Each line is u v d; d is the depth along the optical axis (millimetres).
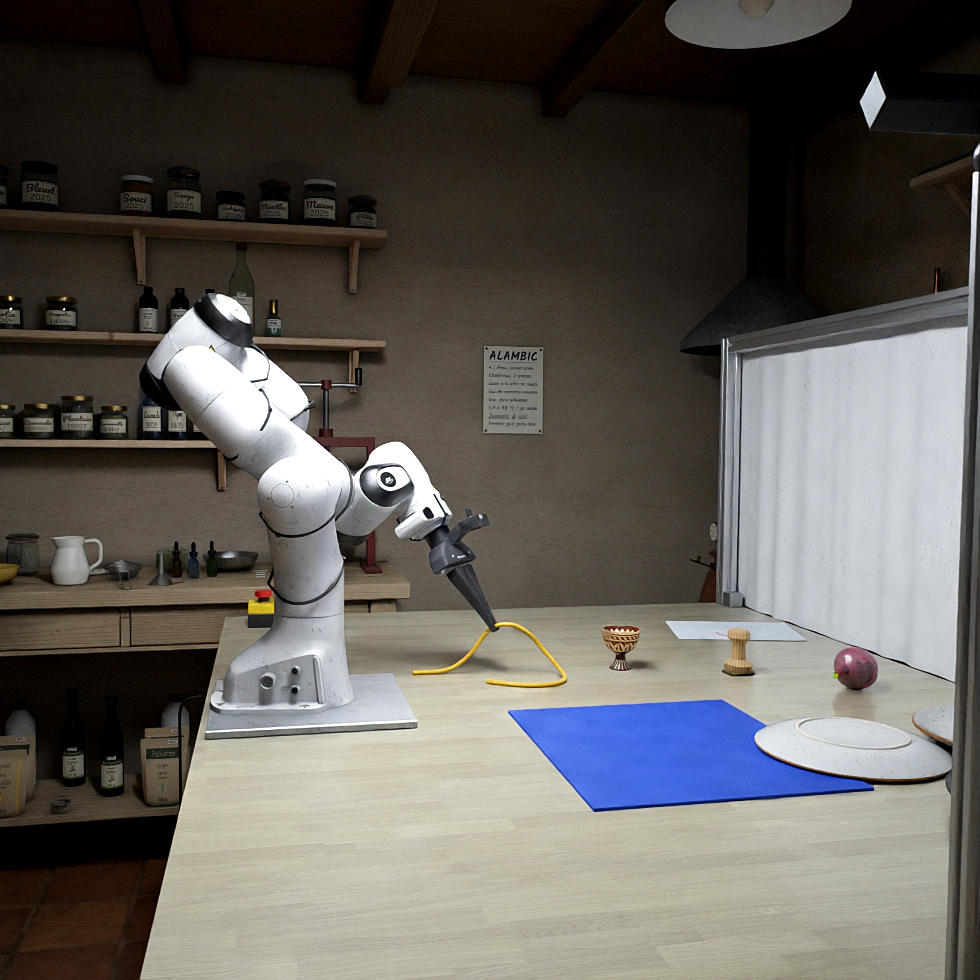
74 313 2992
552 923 885
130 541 3166
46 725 3143
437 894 940
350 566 3189
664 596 3582
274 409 1563
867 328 1982
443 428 3368
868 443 2046
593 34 2852
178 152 3132
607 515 3516
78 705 3161
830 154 3423
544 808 1160
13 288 3050
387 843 1057
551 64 3176
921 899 937
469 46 3035
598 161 3434
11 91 3017
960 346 1774
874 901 933
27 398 3075
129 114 3094
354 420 3299
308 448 1585
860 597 2077
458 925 880
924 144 2936
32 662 3123
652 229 3493
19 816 2746
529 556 3460
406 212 3300
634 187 3468
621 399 3502
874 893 949
